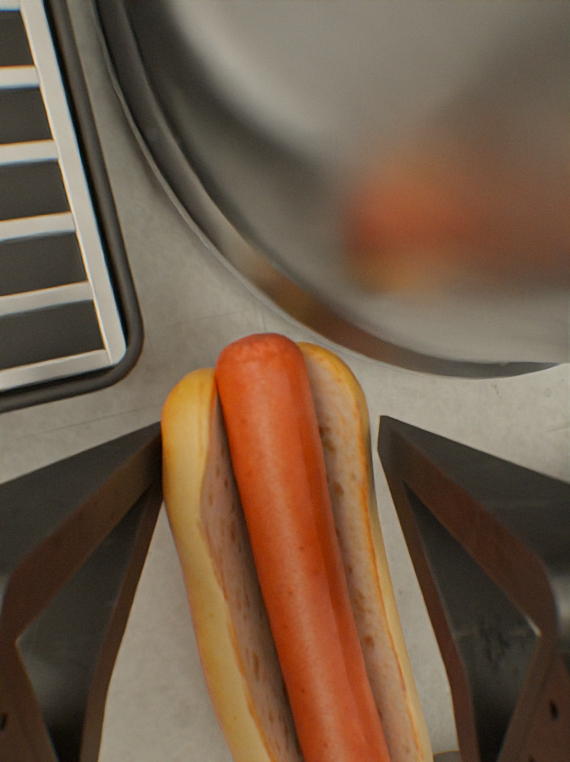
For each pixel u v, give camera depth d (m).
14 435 0.140
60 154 0.118
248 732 0.132
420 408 0.175
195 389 0.121
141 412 0.149
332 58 0.069
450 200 0.073
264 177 0.105
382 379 0.170
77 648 0.103
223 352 0.122
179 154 0.128
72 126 0.119
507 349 0.117
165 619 0.155
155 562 0.153
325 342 0.151
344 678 0.132
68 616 0.107
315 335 0.149
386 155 0.074
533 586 0.075
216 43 0.090
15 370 0.118
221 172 0.118
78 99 0.118
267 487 0.122
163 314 0.149
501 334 0.105
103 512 0.100
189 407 0.119
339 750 0.133
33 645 0.103
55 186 0.136
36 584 0.078
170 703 0.157
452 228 0.078
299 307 0.141
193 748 0.160
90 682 0.099
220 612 0.128
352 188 0.086
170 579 0.154
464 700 0.101
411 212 0.081
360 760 0.134
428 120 0.064
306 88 0.077
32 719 0.079
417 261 0.092
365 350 0.148
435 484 0.108
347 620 0.134
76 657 0.102
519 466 0.105
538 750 0.076
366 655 0.148
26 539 0.079
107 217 0.121
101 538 0.100
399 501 0.131
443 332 0.119
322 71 0.072
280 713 0.145
